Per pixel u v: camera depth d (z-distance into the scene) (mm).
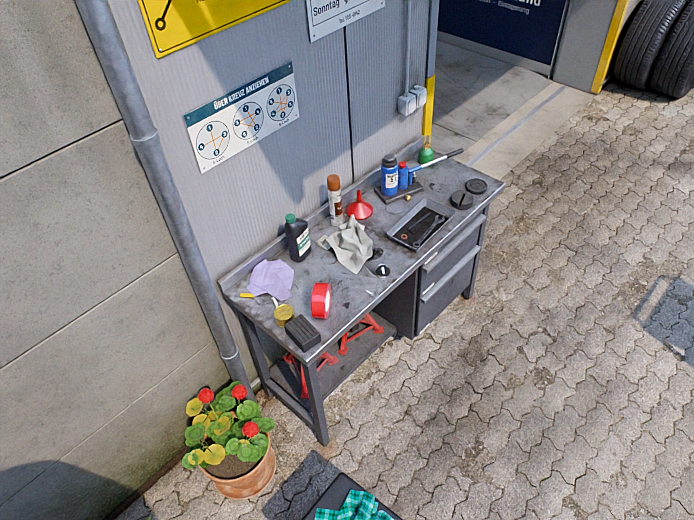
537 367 2734
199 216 1833
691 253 3227
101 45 1243
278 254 2198
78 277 1621
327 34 1859
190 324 2115
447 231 2244
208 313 2011
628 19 4246
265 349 2568
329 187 2145
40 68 1260
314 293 1875
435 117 4422
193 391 2346
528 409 2574
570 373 2699
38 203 1416
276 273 2109
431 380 2711
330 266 2136
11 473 1794
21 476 1834
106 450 2102
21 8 1172
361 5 1913
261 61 1708
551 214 3530
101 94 1401
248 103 1747
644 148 3988
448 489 2330
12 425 1701
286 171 2059
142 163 1511
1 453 1722
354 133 2265
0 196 1334
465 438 2488
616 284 3087
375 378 2736
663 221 3433
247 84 1705
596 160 3915
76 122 1388
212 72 1591
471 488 2329
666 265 3171
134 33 1359
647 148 3986
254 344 2330
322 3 1772
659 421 2496
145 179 1632
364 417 2587
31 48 1225
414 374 2742
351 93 2121
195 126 1634
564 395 2616
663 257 3215
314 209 2315
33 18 1199
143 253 1765
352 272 2108
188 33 1464
